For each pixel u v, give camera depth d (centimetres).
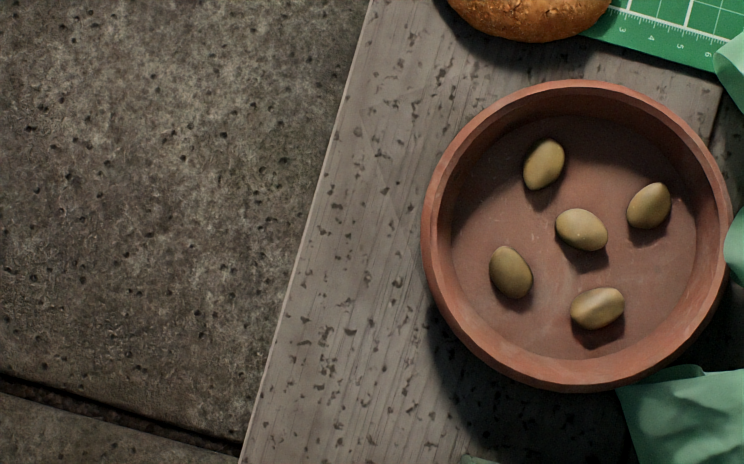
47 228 164.7
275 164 164.9
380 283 78.5
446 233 77.4
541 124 78.1
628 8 78.6
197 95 165.1
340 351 78.4
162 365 164.3
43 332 164.3
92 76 165.2
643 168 78.0
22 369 164.3
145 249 164.6
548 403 78.3
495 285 77.9
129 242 164.6
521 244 77.9
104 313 164.4
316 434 78.2
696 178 76.9
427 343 78.4
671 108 78.7
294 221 164.7
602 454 78.2
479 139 76.7
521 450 78.2
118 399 164.3
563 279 77.9
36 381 164.6
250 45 165.3
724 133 78.7
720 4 78.6
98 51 165.2
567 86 76.0
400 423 78.3
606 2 77.8
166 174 164.8
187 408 164.2
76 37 165.3
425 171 78.6
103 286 164.5
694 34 78.5
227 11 165.4
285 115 165.1
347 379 78.3
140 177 164.8
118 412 165.3
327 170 78.6
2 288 164.5
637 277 77.9
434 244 75.9
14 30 165.3
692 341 75.8
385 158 78.6
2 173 164.8
